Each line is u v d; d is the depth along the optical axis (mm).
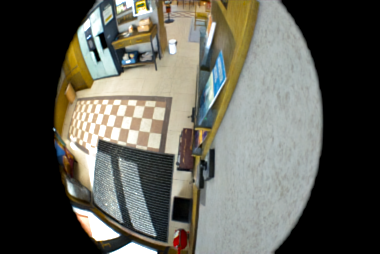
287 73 76
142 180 1589
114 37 1776
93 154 1668
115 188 1488
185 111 2051
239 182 189
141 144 1808
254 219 109
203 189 633
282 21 56
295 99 67
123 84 2306
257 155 141
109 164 1633
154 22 1858
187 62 2541
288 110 80
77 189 924
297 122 65
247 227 119
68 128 1827
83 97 2233
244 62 195
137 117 1992
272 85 110
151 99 2139
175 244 797
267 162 114
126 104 2099
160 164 1699
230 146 267
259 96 145
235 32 182
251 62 165
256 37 134
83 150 1666
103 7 903
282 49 76
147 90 2222
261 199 108
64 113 1831
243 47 169
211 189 423
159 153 1762
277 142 98
